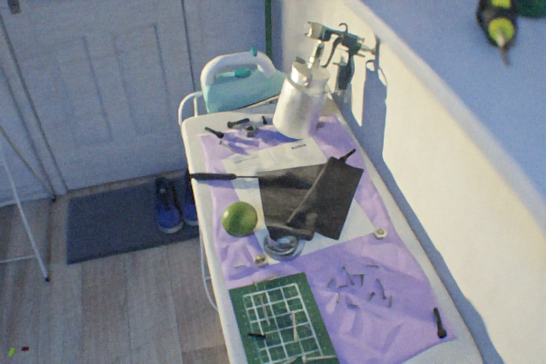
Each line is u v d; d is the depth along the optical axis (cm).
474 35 36.6
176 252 194.2
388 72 89.6
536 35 37.1
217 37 187.0
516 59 33.8
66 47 173.6
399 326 72.1
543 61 33.8
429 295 75.9
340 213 89.6
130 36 177.9
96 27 170.9
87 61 180.6
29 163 204.0
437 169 78.5
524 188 24.6
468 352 68.0
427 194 83.8
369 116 103.6
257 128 107.0
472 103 29.4
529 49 35.1
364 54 99.1
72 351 161.0
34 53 170.5
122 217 208.1
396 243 84.2
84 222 205.8
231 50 192.6
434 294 76.0
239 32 187.8
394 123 91.8
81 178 218.1
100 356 159.9
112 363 158.0
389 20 38.3
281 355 69.0
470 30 37.3
